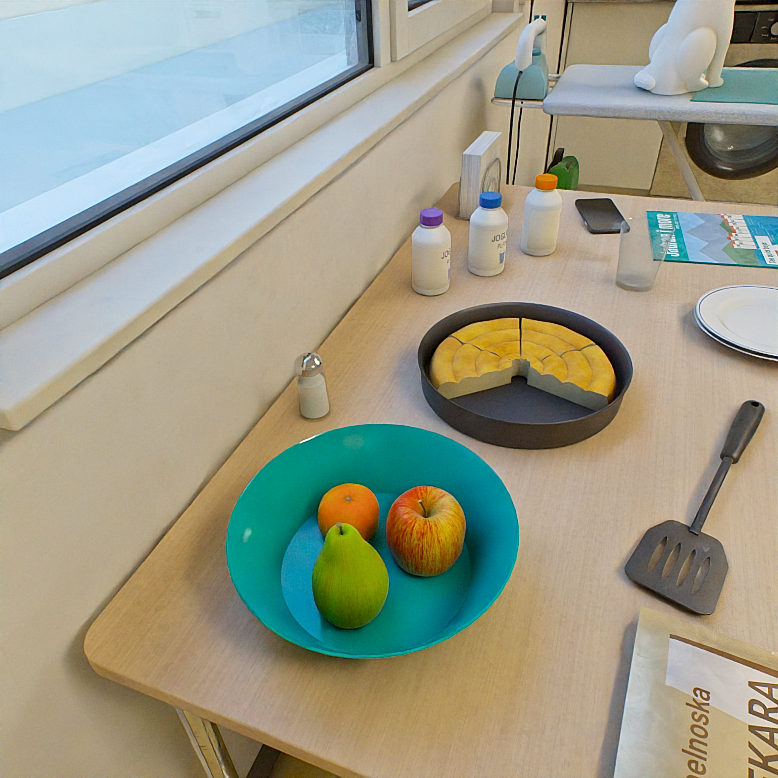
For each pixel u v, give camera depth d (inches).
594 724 19.18
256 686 20.44
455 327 35.14
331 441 25.92
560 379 30.71
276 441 29.61
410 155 47.76
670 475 27.03
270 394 34.33
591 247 44.37
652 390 31.60
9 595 20.63
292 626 20.91
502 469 27.64
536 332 33.86
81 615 23.94
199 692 20.38
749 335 34.29
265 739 19.54
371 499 24.17
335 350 35.44
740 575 23.08
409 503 22.77
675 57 52.02
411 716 19.52
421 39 50.40
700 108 50.86
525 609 22.24
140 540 26.30
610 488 26.56
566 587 22.88
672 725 18.15
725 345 34.41
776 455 27.77
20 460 19.92
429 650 21.17
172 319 25.37
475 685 20.20
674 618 21.24
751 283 39.53
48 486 21.17
